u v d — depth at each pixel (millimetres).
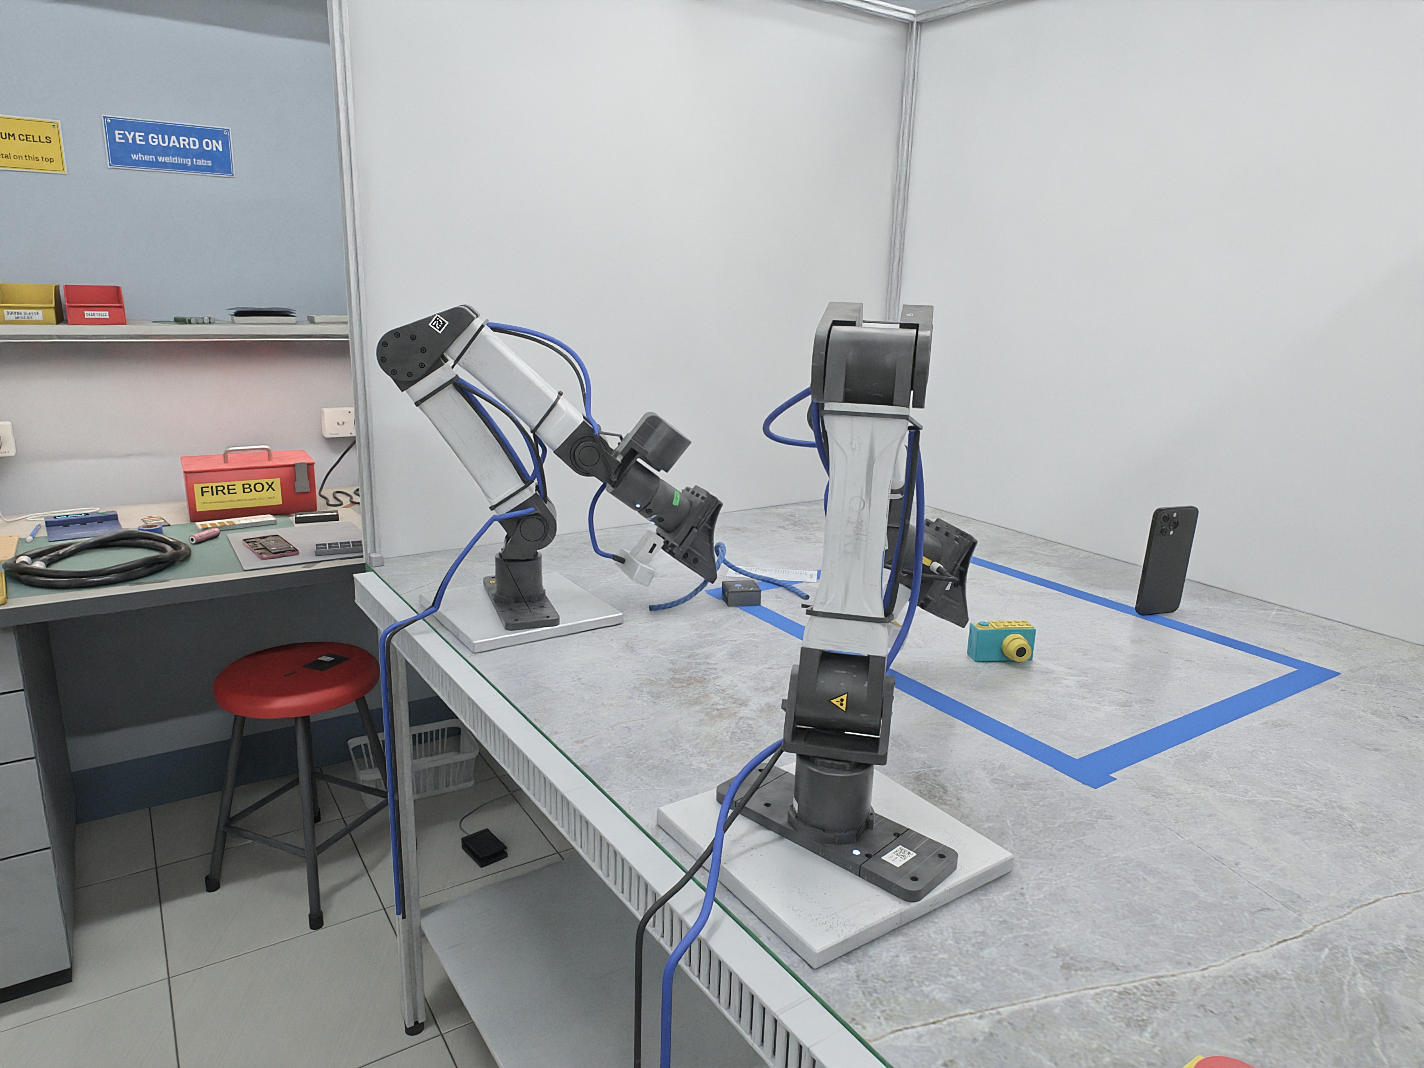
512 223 1483
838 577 727
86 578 1608
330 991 1771
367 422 1408
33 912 1655
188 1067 1593
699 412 1769
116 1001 1729
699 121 1629
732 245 1726
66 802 2003
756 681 1078
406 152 1370
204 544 1881
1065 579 1501
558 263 1542
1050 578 1504
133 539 1843
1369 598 1309
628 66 1533
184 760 2366
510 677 1067
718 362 1768
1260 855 774
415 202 1393
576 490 1658
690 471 1789
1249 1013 603
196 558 1791
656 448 1213
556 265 1541
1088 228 1595
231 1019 1697
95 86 1961
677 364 1717
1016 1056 563
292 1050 1635
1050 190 1646
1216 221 1419
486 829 2251
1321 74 1282
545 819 2354
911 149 1893
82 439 2092
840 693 721
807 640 733
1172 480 1525
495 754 981
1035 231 1680
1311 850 784
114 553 1804
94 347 2064
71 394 2061
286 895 2037
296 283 2253
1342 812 844
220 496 2052
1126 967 640
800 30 1704
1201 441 1478
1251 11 1345
